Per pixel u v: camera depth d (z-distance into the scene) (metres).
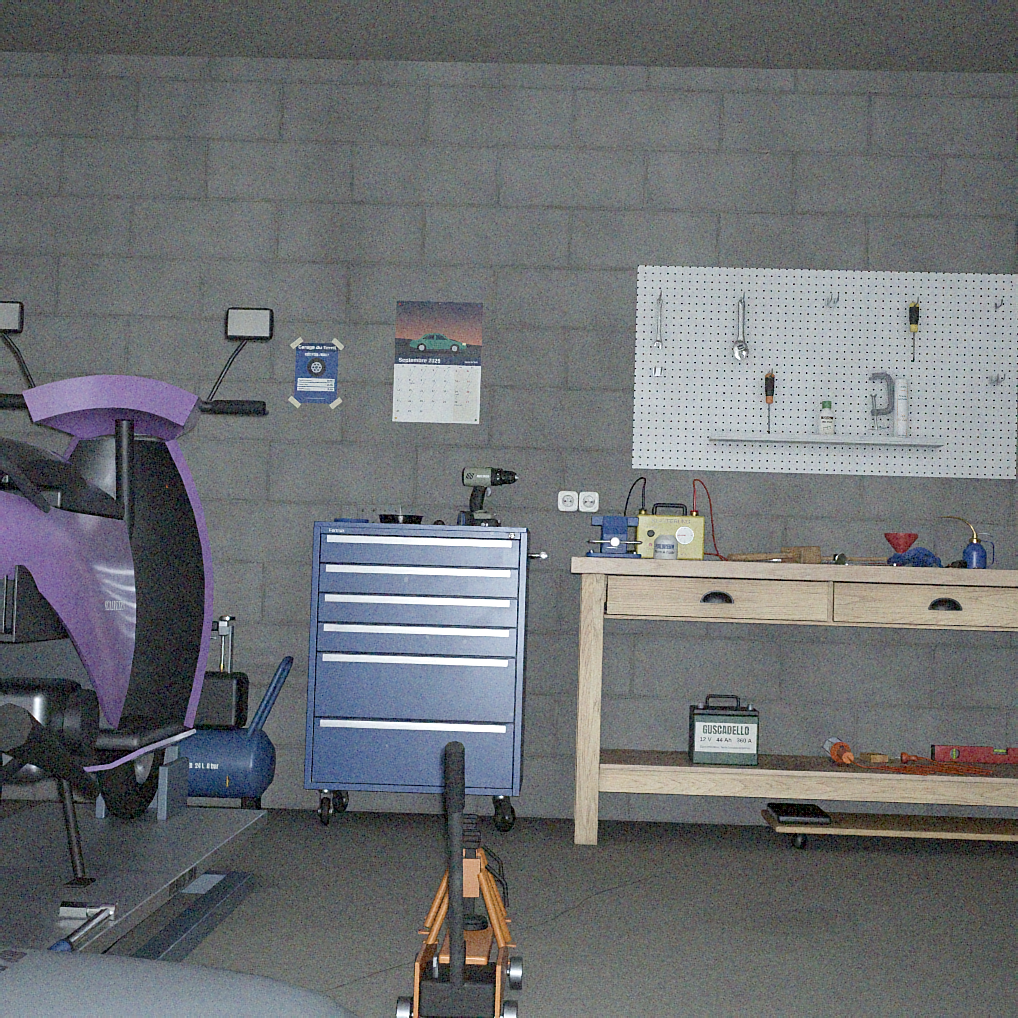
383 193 5.836
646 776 5.166
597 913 4.052
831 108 5.801
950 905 4.312
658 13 5.294
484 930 3.251
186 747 5.428
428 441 5.791
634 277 5.795
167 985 1.797
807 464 5.723
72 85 5.887
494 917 3.516
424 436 5.793
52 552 2.912
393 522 5.397
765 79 5.813
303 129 5.855
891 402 5.702
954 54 5.606
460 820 2.681
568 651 5.743
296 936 3.683
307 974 3.331
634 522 5.112
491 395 5.792
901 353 5.731
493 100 5.839
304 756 5.755
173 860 3.493
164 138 5.869
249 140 5.859
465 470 5.650
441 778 5.277
